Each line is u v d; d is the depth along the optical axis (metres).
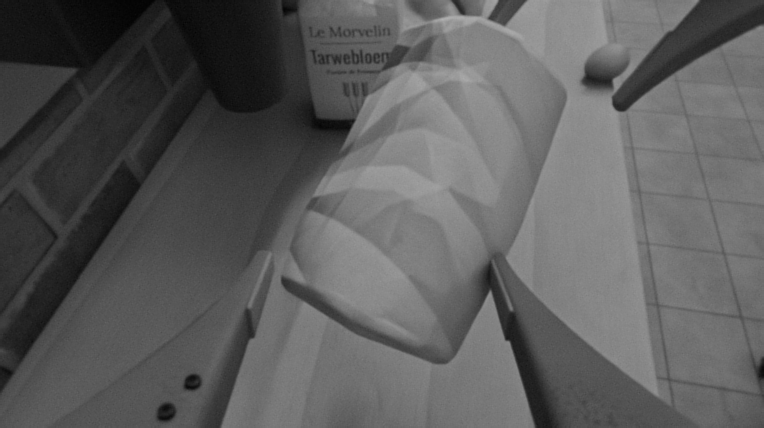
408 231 0.134
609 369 0.108
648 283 1.333
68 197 0.472
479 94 0.141
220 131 0.598
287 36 0.725
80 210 0.492
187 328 0.119
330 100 0.547
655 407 0.098
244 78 0.280
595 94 0.606
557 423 0.097
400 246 0.133
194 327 0.120
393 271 0.132
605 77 0.606
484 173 0.141
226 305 0.128
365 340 0.418
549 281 0.445
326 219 0.148
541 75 0.151
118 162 0.536
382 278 0.132
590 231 0.477
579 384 0.104
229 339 0.117
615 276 0.444
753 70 1.886
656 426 0.094
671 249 1.398
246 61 0.272
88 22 0.224
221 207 0.520
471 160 0.139
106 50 0.238
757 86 1.826
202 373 0.106
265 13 0.259
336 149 0.568
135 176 0.566
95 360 0.419
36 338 0.455
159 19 0.573
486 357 0.403
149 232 0.504
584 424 0.095
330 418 0.379
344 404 0.385
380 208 0.137
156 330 0.434
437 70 0.147
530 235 0.478
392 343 0.138
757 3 0.156
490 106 0.140
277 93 0.302
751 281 1.321
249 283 0.137
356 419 0.377
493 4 0.753
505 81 0.143
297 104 0.623
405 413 0.378
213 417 0.103
